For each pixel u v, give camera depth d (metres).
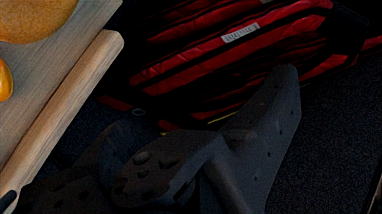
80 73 0.371
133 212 0.105
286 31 0.692
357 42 0.768
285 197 0.896
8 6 0.264
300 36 0.882
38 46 0.341
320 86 1.024
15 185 0.328
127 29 0.718
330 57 0.802
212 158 0.118
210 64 0.742
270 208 0.891
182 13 0.763
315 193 0.884
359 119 0.952
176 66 0.728
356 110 0.965
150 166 0.113
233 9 0.683
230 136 0.136
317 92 1.016
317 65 0.811
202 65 0.740
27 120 0.348
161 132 0.962
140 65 0.790
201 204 0.109
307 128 0.972
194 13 0.716
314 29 0.705
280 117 0.144
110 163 0.174
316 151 0.935
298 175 0.915
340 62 0.823
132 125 0.878
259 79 0.845
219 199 0.130
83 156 0.171
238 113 0.147
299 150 0.947
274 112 0.142
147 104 0.823
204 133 0.121
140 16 0.830
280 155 0.143
